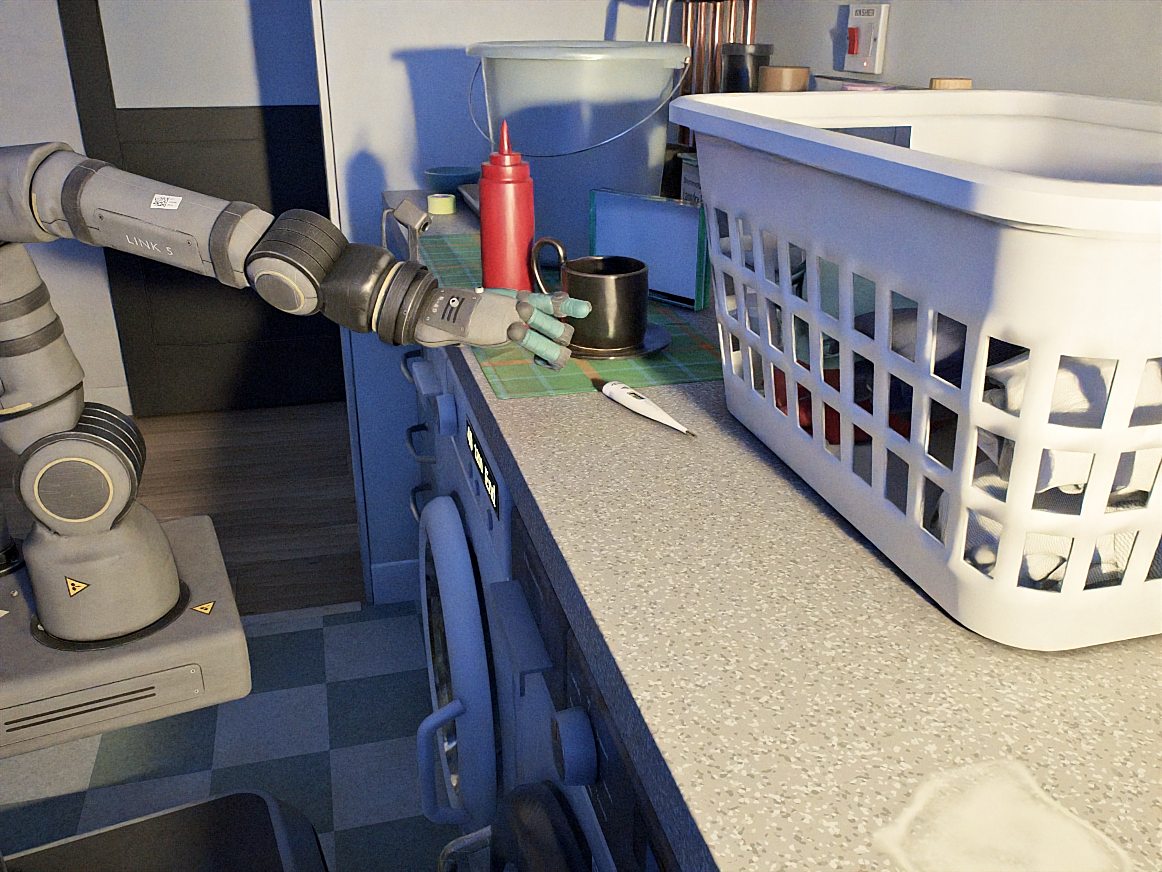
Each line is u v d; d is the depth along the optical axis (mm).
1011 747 462
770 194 660
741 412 808
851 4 1392
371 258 748
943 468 529
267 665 2025
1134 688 503
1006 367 560
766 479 725
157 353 3163
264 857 1249
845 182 560
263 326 3230
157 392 3209
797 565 613
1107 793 435
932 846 407
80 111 2855
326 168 1894
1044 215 398
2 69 2820
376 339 2012
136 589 965
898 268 527
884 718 480
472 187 1769
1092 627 522
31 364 874
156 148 2954
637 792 557
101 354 3180
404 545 2203
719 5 1632
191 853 1255
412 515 2180
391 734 1834
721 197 745
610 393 864
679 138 1838
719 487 712
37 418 891
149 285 3093
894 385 632
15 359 868
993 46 1117
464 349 999
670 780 448
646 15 1909
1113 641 540
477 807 1157
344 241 768
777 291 685
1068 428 455
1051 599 507
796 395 697
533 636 794
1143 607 525
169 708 977
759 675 511
